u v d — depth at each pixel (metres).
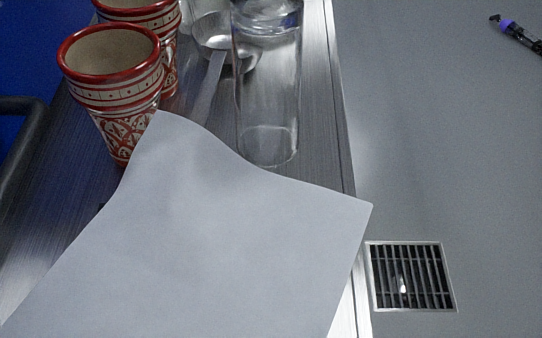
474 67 2.252
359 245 0.398
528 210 1.701
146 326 0.347
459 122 2.000
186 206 0.395
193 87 0.532
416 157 1.866
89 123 0.492
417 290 1.494
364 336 0.348
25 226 0.408
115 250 0.388
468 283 1.510
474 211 1.696
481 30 2.462
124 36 0.412
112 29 0.407
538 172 1.821
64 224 0.410
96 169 0.451
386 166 1.833
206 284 0.369
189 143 0.434
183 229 0.387
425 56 2.304
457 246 1.600
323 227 0.408
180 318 0.351
